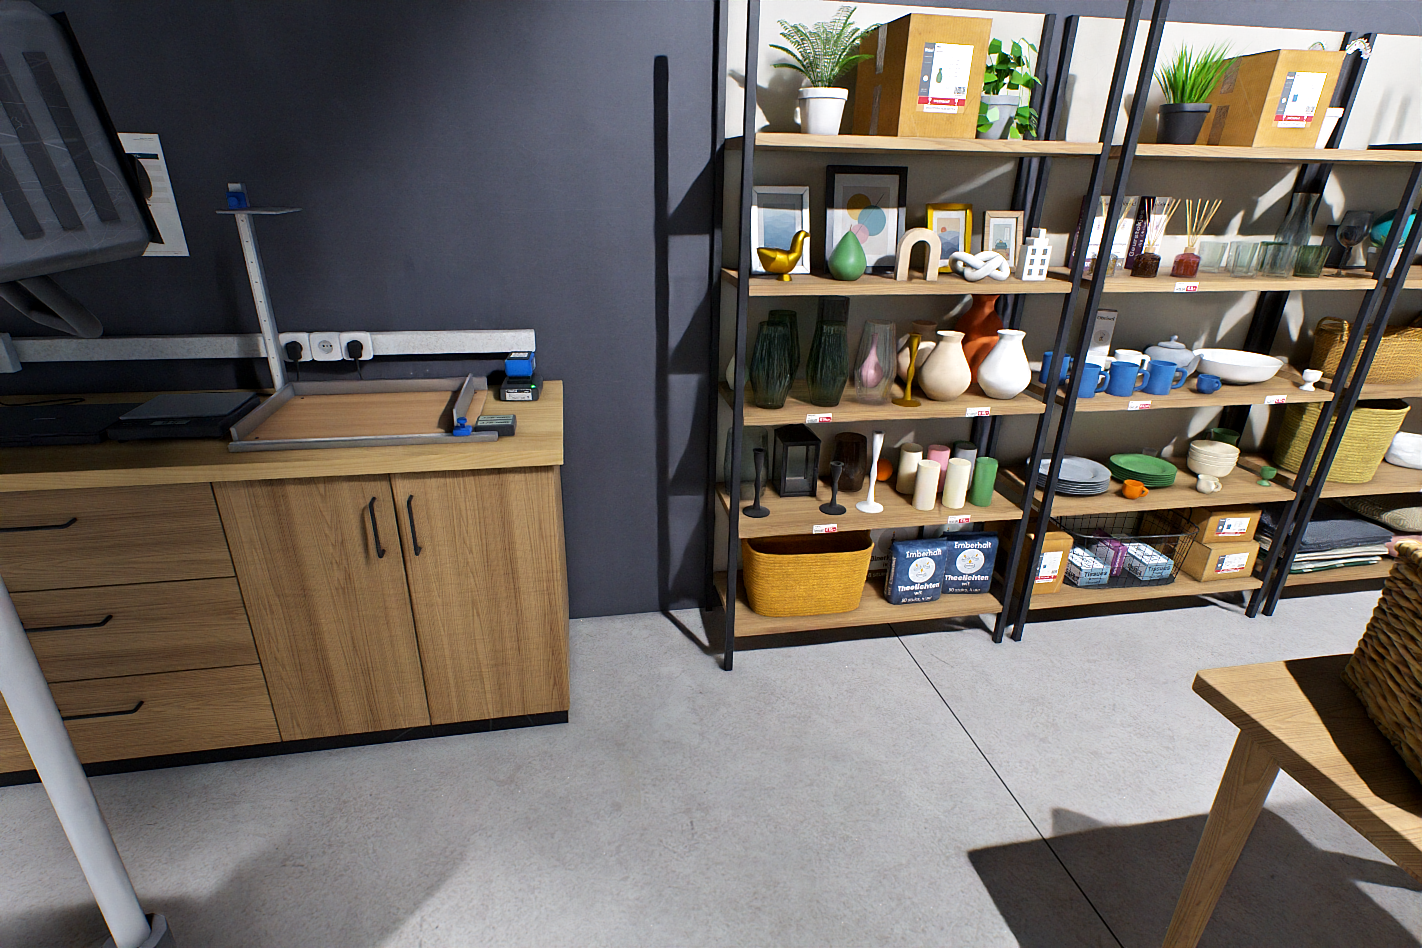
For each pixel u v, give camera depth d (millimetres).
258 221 1953
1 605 502
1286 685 1168
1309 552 2691
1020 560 2528
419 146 1953
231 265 1983
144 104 1810
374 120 1911
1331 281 2200
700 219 2159
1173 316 2577
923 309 2393
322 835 1759
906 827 1812
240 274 1995
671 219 2144
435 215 2025
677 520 2545
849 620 2376
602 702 2216
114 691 1762
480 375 2222
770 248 1936
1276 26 2248
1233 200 2443
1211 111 2156
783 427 2392
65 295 456
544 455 1698
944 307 2404
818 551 2629
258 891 1622
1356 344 2310
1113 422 2710
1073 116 2234
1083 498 2433
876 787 1929
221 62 1805
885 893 1645
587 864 1698
